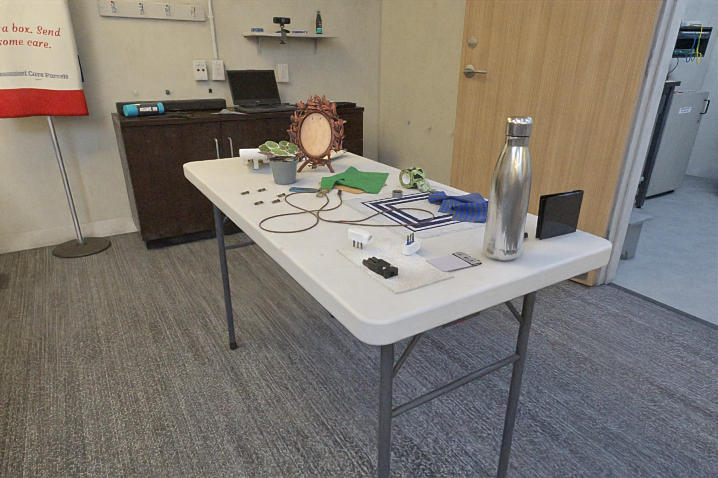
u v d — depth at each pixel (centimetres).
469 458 135.1
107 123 275.6
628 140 206.9
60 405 155.3
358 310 69.5
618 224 225.2
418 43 315.4
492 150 251.4
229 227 297.4
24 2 226.0
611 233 225.5
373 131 374.3
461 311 74.9
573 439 142.3
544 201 94.3
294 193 126.3
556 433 144.4
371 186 132.1
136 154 250.7
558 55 214.8
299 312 209.5
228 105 308.0
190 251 273.0
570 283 237.4
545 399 158.2
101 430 145.0
